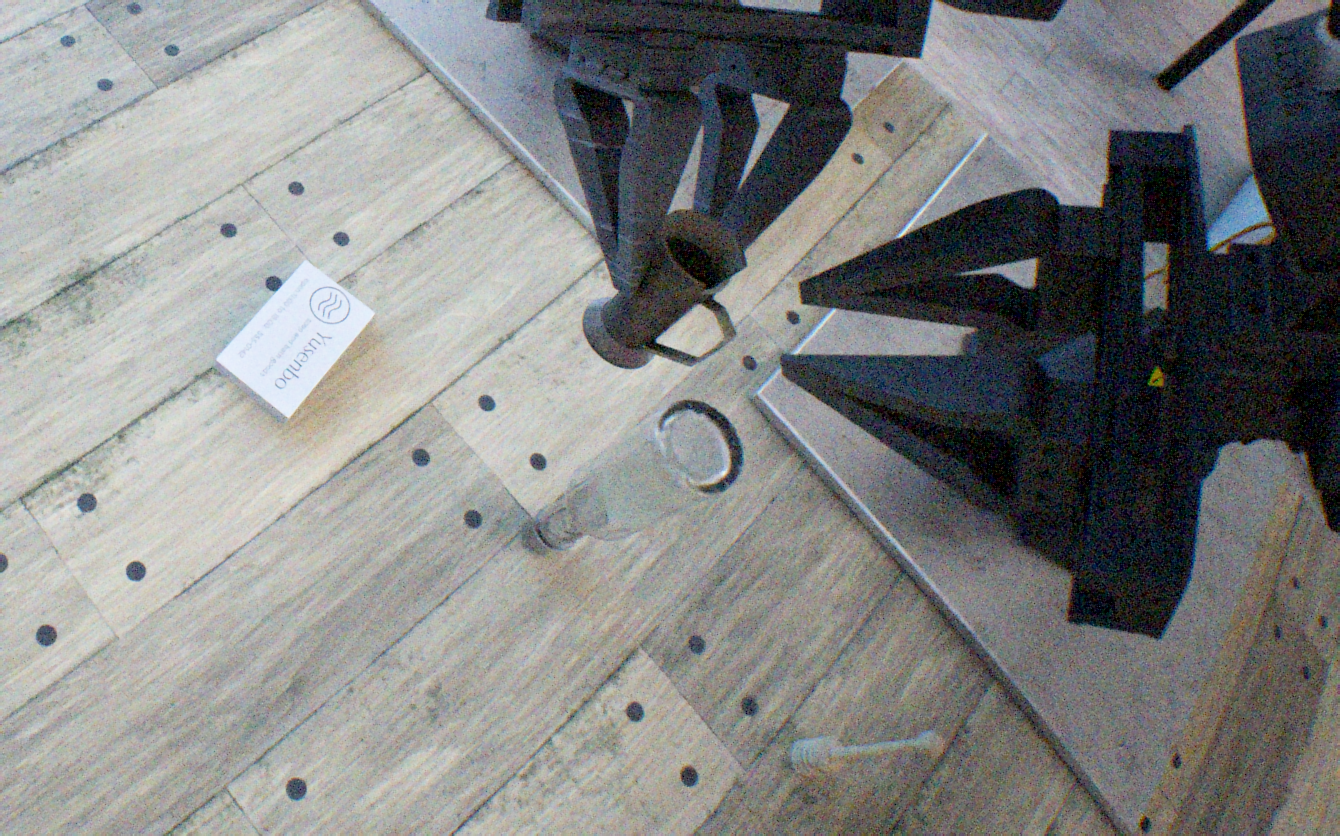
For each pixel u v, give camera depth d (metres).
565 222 0.696
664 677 0.544
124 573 0.545
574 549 0.578
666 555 0.581
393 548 0.568
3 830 0.473
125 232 0.653
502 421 0.615
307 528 0.568
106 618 0.531
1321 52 0.152
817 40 0.304
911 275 0.289
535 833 0.496
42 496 0.561
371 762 0.507
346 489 0.583
